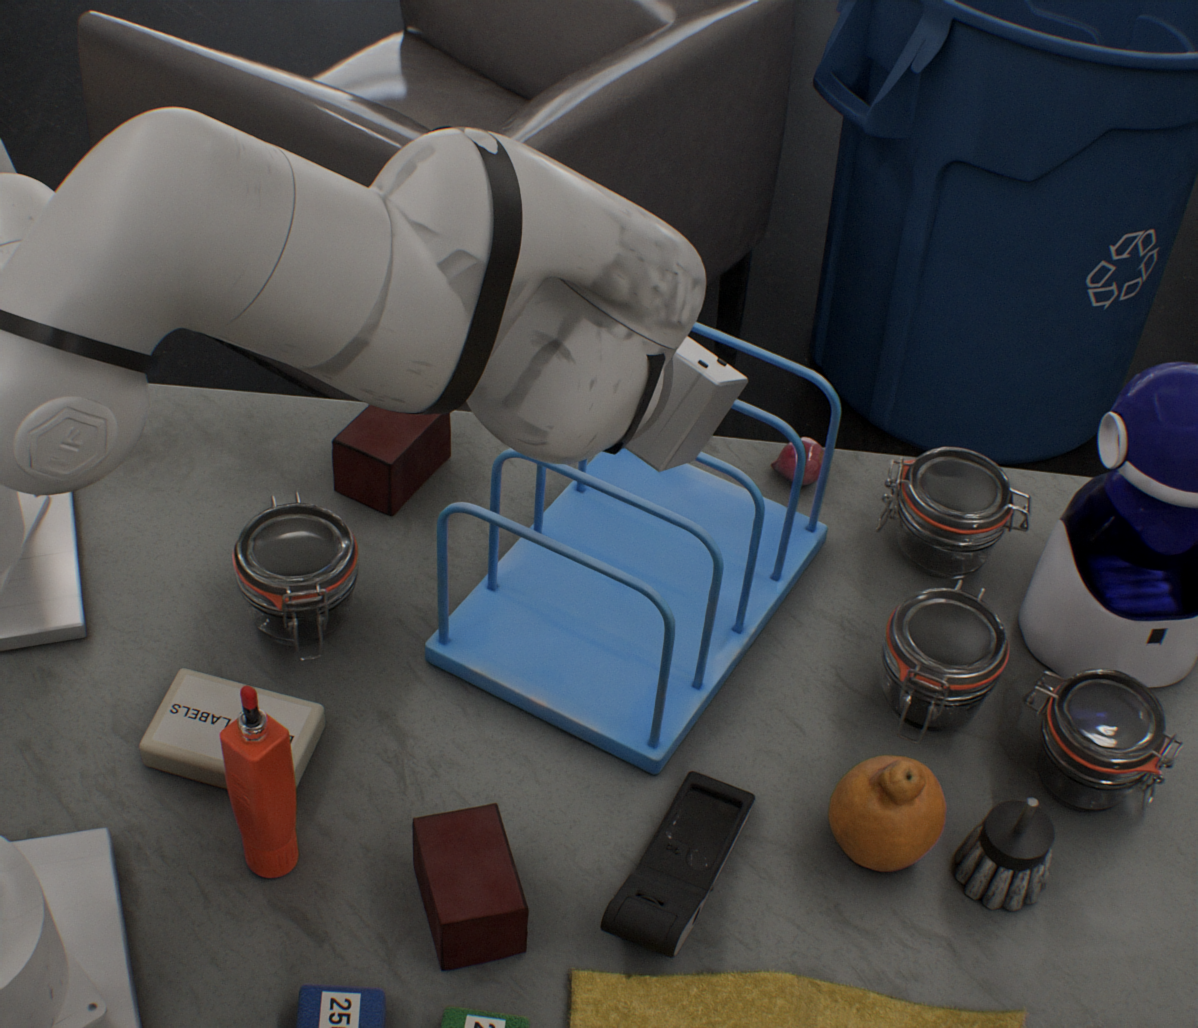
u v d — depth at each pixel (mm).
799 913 974
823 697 1094
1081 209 2218
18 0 3568
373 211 648
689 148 2100
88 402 610
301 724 1025
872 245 2441
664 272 721
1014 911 980
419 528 1183
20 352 595
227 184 589
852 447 2600
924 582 1174
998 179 2212
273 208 605
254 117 1917
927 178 2261
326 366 665
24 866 855
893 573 1179
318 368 667
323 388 2147
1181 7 2405
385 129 1835
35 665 1071
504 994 925
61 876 938
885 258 2427
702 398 838
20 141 3121
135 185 576
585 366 732
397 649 1102
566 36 2267
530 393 735
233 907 953
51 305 587
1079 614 1078
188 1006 903
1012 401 2484
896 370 2511
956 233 2305
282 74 1938
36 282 589
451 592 1141
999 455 2567
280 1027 898
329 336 646
